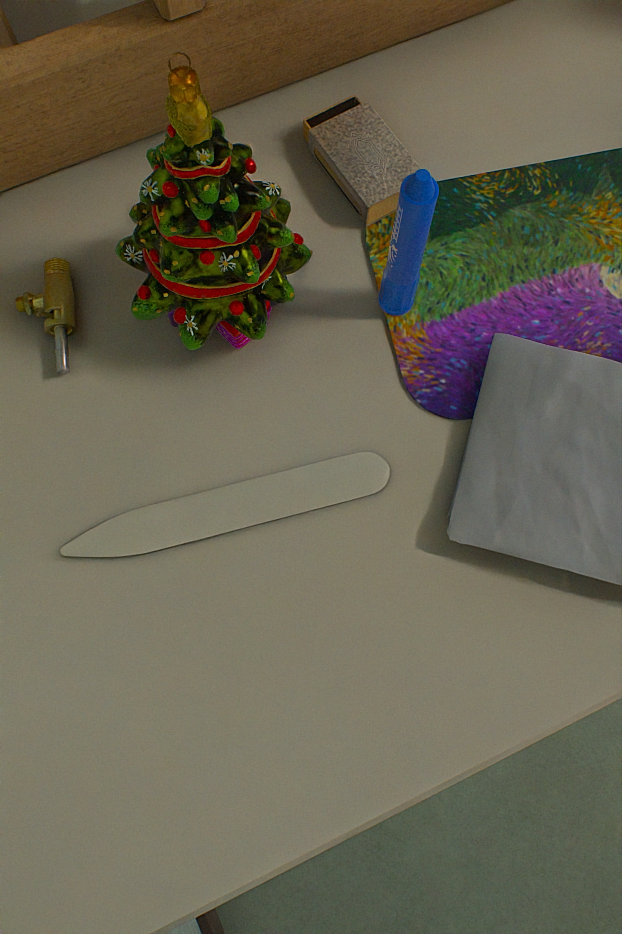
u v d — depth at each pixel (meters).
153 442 0.422
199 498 0.409
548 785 1.088
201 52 0.433
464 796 1.082
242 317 0.397
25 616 0.396
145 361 0.434
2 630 0.394
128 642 0.393
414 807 1.077
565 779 1.090
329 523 0.412
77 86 0.417
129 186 0.464
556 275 0.451
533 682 0.392
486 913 1.043
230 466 0.419
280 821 0.372
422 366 0.434
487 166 0.472
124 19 0.410
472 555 0.408
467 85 0.488
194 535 0.405
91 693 0.386
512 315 0.444
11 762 0.377
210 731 0.383
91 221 0.457
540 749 1.100
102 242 0.454
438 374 0.433
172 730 0.382
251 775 0.378
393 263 0.400
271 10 0.429
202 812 0.373
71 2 0.500
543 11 0.505
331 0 0.440
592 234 0.459
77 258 0.451
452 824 1.072
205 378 0.432
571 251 0.455
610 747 1.103
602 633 0.399
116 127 0.453
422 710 0.387
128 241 0.407
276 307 0.445
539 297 0.447
